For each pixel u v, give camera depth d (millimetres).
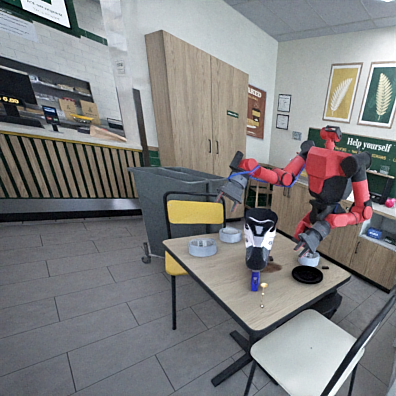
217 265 884
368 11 2112
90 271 1685
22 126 1926
